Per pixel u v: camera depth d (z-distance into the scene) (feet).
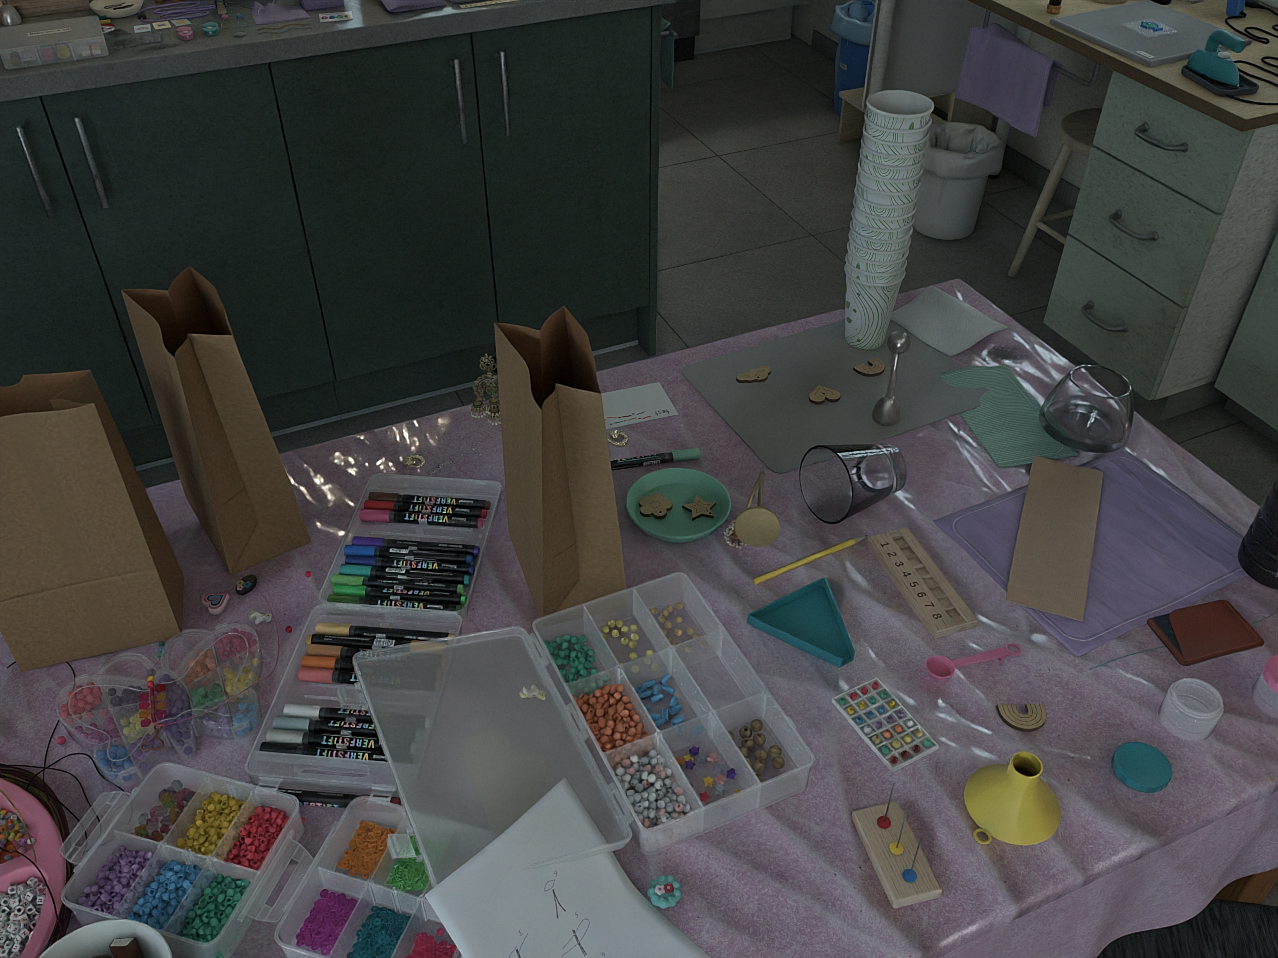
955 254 10.732
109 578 3.527
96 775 3.349
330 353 8.146
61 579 3.481
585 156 8.027
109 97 6.494
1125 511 4.255
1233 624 3.807
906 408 4.731
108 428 3.437
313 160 7.216
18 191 6.589
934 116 11.819
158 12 6.903
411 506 4.196
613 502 3.548
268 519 3.988
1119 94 7.971
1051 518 4.198
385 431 4.613
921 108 4.491
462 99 7.247
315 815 3.250
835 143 12.624
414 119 7.336
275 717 3.454
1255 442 8.565
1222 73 7.317
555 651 3.675
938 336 5.125
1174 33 8.040
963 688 3.613
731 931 2.989
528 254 8.313
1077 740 3.462
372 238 7.711
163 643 3.719
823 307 10.001
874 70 10.535
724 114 13.222
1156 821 3.247
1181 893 3.544
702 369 4.947
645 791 3.225
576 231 8.370
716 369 4.947
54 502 3.328
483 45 7.236
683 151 12.446
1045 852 3.170
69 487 3.308
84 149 6.474
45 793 3.301
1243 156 7.262
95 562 3.479
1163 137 7.728
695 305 10.017
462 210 7.872
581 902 2.970
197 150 6.877
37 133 6.448
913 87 10.990
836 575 3.997
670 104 13.440
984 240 10.943
